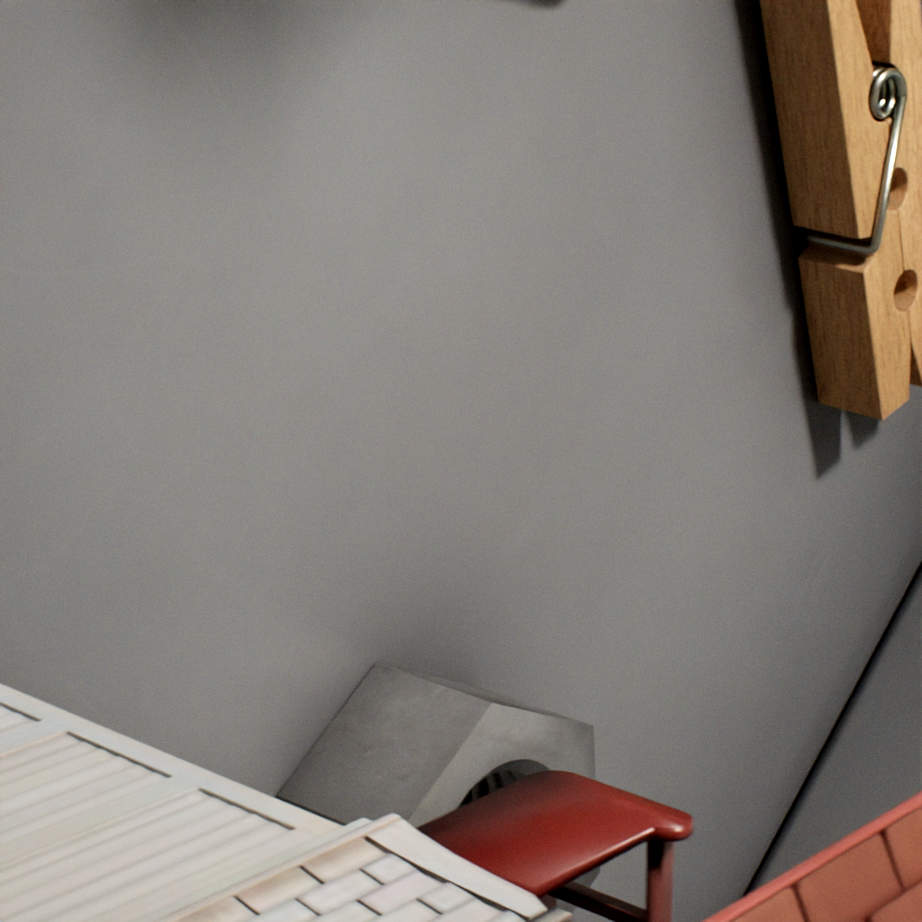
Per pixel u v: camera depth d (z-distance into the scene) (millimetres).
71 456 197
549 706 255
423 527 233
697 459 268
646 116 249
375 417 225
